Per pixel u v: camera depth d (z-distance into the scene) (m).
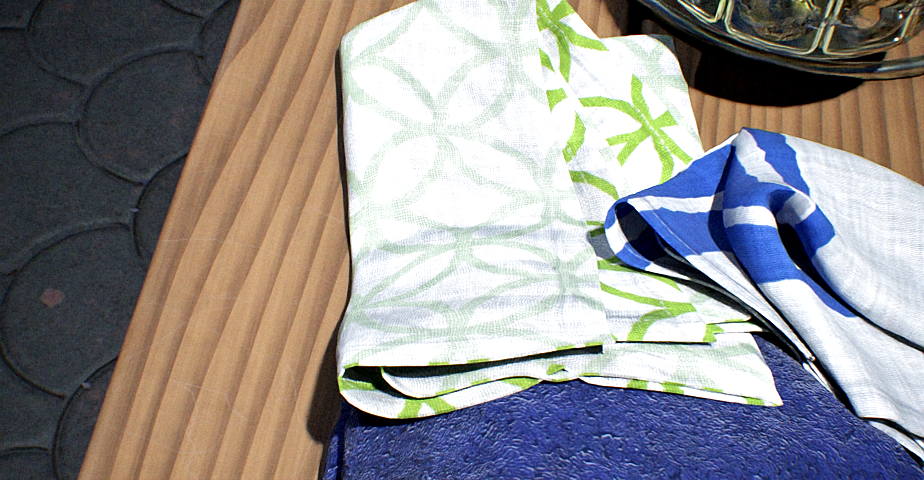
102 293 1.282
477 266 0.349
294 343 0.364
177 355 0.360
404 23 0.414
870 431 0.301
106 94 1.450
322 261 0.382
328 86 0.427
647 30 0.453
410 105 0.401
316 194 0.398
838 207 0.370
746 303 0.335
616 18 0.455
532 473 0.280
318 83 0.427
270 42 0.438
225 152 0.407
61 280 1.289
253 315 0.369
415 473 0.292
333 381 0.357
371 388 0.310
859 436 0.297
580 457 0.285
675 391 0.301
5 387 1.210
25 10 1.527
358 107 0.398
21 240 1.317
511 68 0.415
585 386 0.301
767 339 0.334
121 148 1.401
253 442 0.344
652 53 0.424
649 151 0.400
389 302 0.338
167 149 1.404
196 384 0.354
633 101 0.412
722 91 0.435
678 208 0.364
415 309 0.328
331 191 0.399
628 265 0.352
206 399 0.351
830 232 0.344
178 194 0.396
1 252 1.307
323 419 0.350
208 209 0.392
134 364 0.357
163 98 1.450
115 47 1.497
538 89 0.413
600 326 0.312
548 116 0.408
